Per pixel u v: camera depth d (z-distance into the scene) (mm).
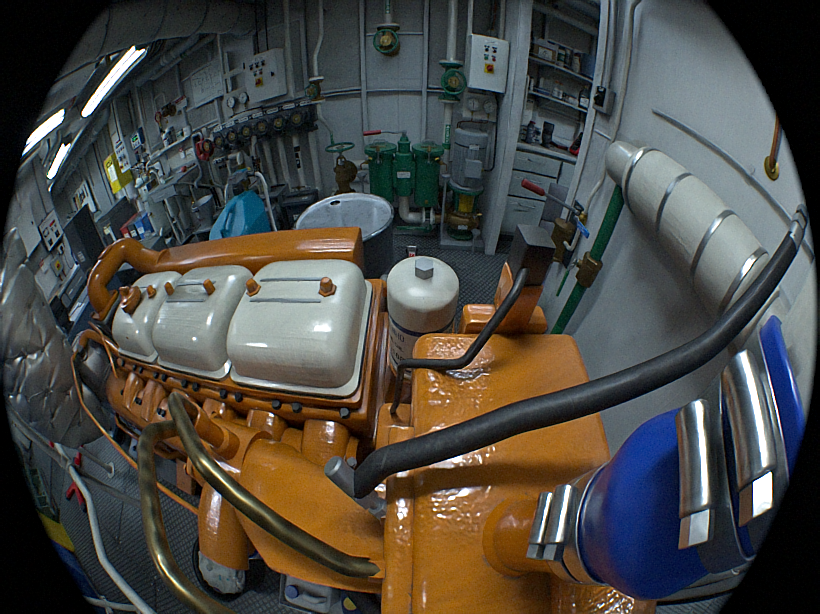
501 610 103
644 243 491
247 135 1578
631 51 304
